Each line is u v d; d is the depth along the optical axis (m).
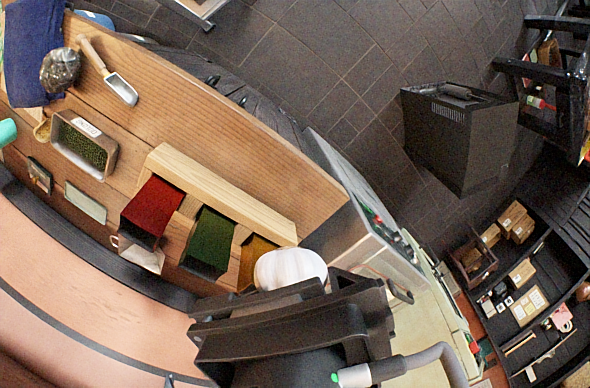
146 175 0.289
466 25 0.606
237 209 0.333
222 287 0.574
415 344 0.510
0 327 0.139
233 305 0.107
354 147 1.157
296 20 0.755
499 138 0.515
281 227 0.383
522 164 1.129
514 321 0.919
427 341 0.481
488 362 0.925
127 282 0.472
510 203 1.310
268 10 0.724
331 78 0.931
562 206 0.703
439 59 0.785
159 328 0.459
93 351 0.290
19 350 0.150
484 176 0.628
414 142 0.997
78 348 0.267
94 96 0.256
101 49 0.210
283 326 0.082
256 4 0.703
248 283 0.283
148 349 0.394
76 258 0.405
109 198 0.387
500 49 0.617
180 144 0.327
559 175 0.774
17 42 0.109
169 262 0.510
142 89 0.265
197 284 0.569
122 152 0.327
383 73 0.892
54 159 0.317
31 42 0.128
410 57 0.813
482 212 1.496
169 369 0.389
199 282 0.562
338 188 0.383
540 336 0.581
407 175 1.260
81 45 0.180
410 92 0.836
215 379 0.082
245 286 0.289
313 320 0.078
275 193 0.387
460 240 1.729
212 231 0.298
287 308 0.088
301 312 0.082
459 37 0.668
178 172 0.294
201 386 0.402
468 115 0.502
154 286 0.526
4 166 0.301
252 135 0.323
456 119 0.604
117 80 0.247
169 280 0.564
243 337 0.083
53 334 0.240
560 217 0.707
